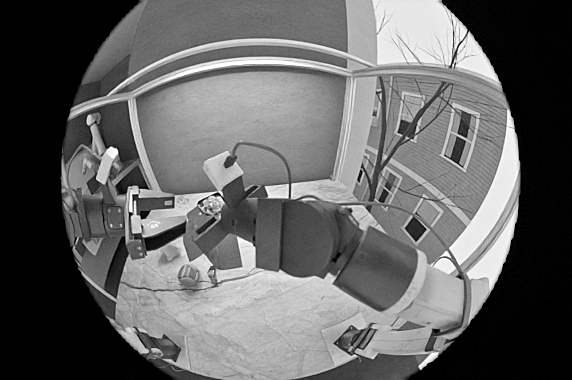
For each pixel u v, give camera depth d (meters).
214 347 0.147
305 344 0.203
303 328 0.255
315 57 0.611
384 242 0.070
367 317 0.254
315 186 0.949
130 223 0.093
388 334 0.097
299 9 0.400
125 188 1.478
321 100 0.769
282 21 0.444
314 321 0.275
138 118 0.472
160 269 0.328
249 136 0.789
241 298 0.335
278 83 0.663
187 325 0.182
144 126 0.521
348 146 0.996
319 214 0.079
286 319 0.284
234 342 0.186
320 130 0.877
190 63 0.454
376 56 0.631
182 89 0.520
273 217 0.093
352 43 0.570
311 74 0.668
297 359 0.153
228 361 0.113
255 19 0.406
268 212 0.095
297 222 0.087
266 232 0.092
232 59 0.460
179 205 0.697
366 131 0.961
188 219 0.602
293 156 0.933
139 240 0.073
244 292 0.356
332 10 0.410
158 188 0.690
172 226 0.125
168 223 0.125
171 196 0.181
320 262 0.072
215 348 0.145
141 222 0.094
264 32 0.471
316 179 1.088
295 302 0.339
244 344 0.187
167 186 0.785
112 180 0.647
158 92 0.461
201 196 0.797
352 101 0.715
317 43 0.558
